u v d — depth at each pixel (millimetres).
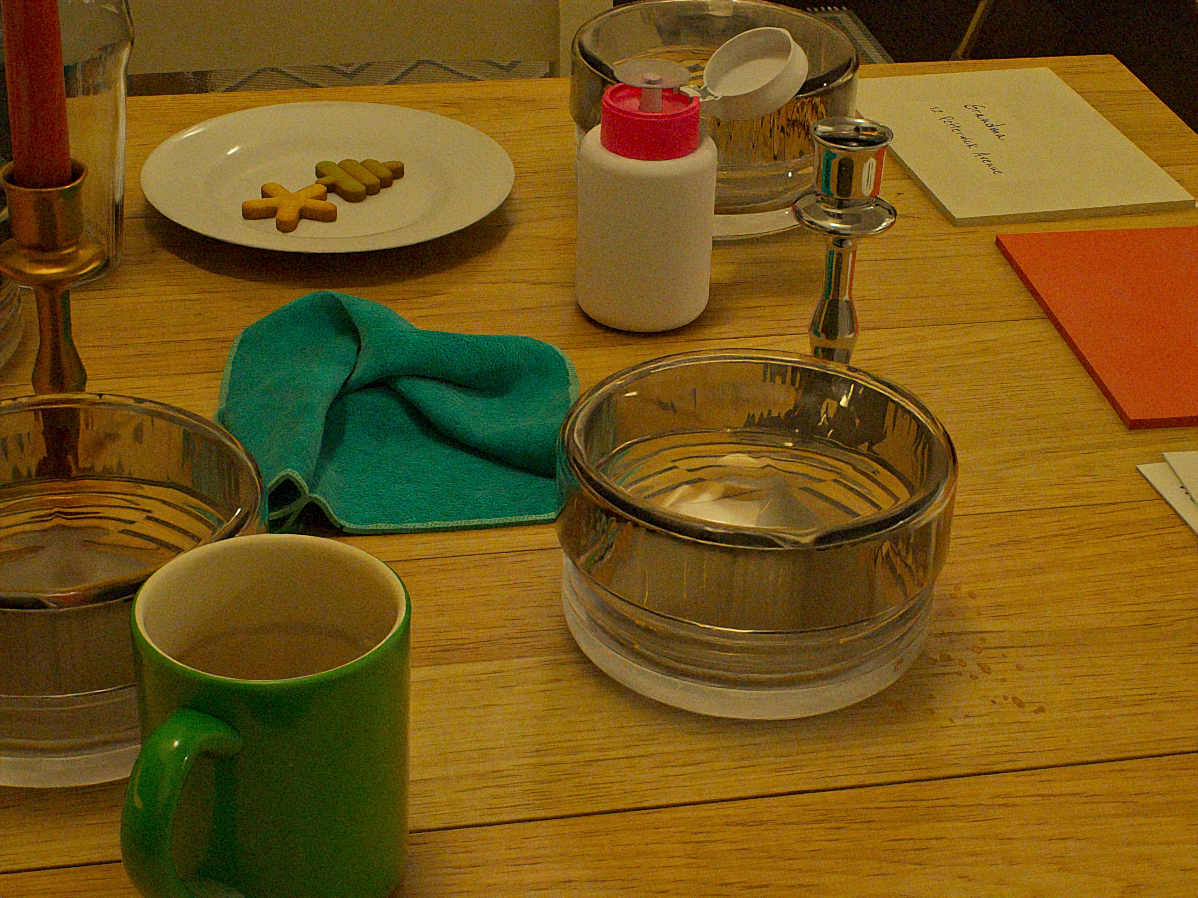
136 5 1475
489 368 1021
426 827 796
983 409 1053
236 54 1505
